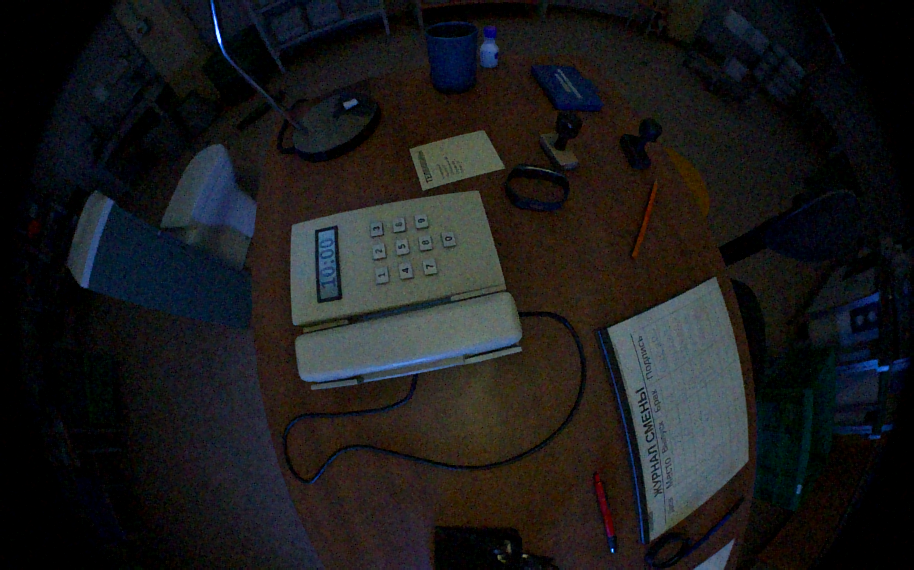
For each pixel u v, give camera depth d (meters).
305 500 0.205
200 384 0.930
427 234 0.245
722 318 0.238
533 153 0.309
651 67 1.549
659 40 1.824
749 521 0.563
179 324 1.018
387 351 0.197
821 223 0.171
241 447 0.855
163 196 1.325
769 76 1.536
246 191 1.225
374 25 1.759
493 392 0.239
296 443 0.224
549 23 1.713
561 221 0.283
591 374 0.240
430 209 0.253
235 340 0.995
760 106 1.662
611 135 0.321
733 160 1.259
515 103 0.337
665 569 0.152
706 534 0.158
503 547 0.173
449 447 0.225
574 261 0.270
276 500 0.790
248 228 1.099
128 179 1.354
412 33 1.644
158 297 0.512
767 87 1.701
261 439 0.874
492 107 0.334
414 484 0.215
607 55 1.550
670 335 0.237
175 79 0.991
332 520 0.200
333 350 0.198
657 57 1.638
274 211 0.299
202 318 0.729
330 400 0.238
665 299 0.254
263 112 1.415
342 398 0.239
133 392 0.874
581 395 0.231
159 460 0.756
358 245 0.236
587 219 0.283
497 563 0.164
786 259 1.038
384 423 0.232
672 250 0.272
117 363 0.882
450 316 0.204
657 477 0.195
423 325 0.202
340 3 1.385
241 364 0.965
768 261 1.037
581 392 0.232
